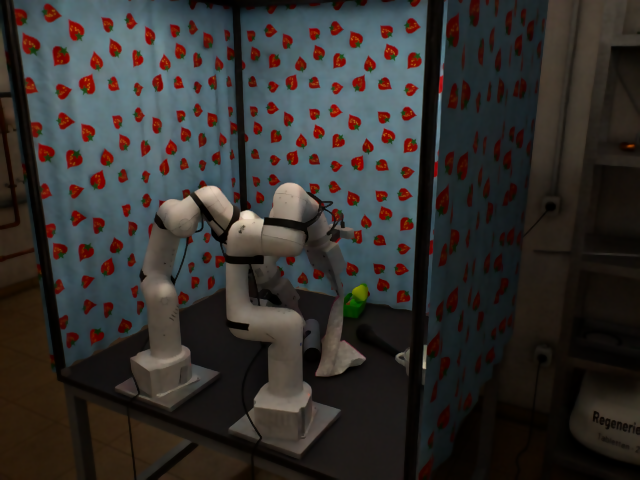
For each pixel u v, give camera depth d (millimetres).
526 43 1416
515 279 1748
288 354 1278
